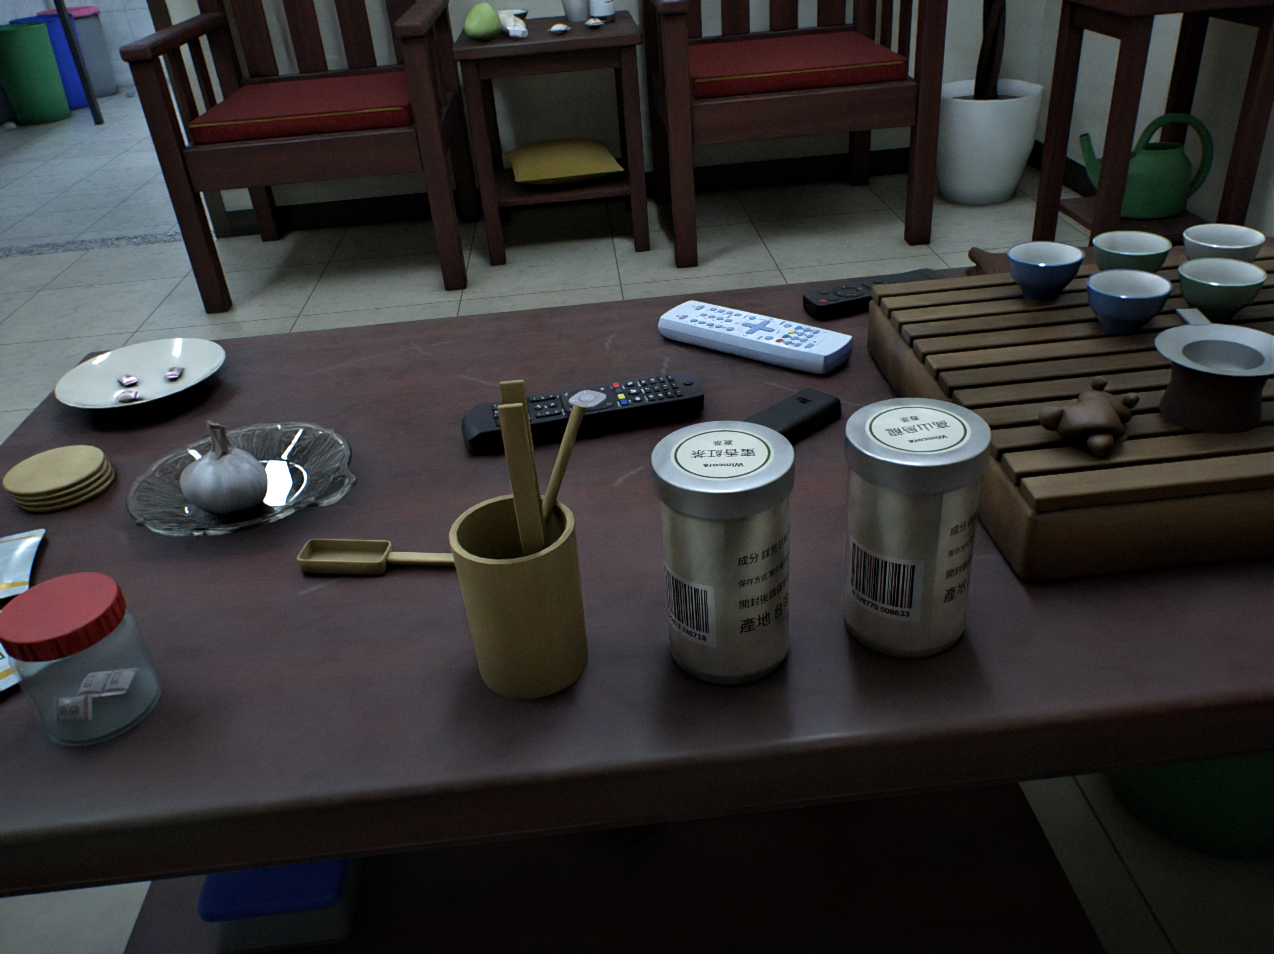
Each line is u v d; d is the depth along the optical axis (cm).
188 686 60.1
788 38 283.8
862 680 56.5
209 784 53.3
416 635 62.7
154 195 366.3
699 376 91.1
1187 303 78.8
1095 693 54.4
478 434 80.4
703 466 52.1
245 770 54.0
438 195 246.7
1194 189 220.6
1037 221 236.9
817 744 52.9
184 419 91.2
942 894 84.1
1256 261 88.3
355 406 90.9
